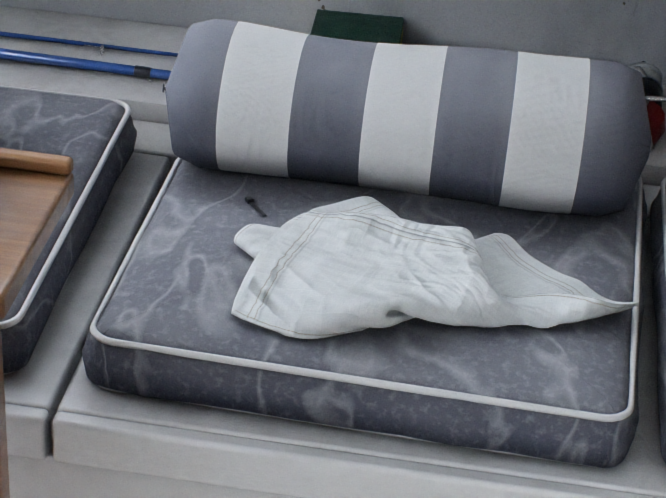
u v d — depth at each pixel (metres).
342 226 1.466
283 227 1.472
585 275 1.480
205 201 1.539
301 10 1.948
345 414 1.353
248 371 1.354
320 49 1.546
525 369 1.354
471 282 1.396
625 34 1.921
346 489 1.353
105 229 1.609
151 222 1.520
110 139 1.649
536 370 1.353
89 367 1.382
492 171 1.506
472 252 1.434
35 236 1.109
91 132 1.644
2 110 1.662
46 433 1.375
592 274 1.483
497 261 1.470
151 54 1.887
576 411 1.322
